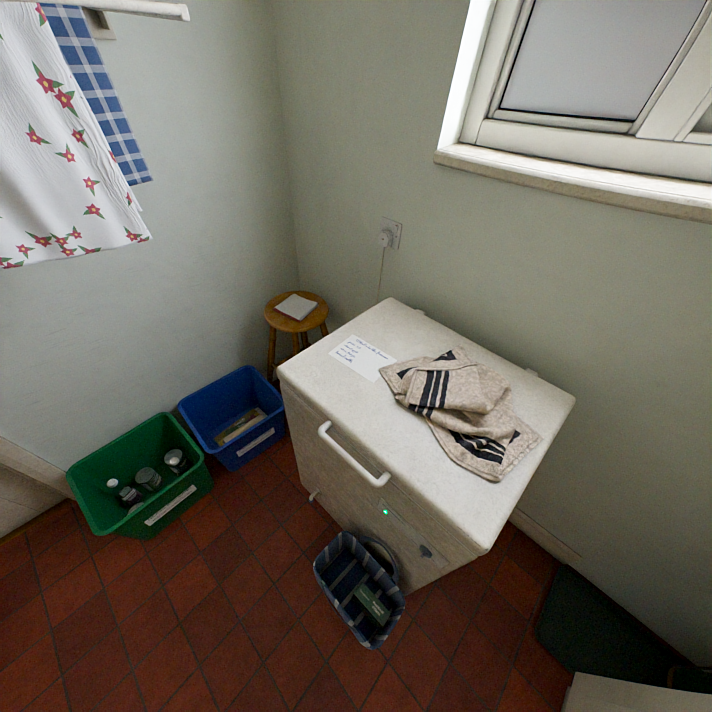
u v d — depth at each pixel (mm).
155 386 1300
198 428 1469
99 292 969
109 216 601
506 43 673
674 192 555
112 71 758
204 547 1253
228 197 1089
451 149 766
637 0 564
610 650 1086
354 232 1122
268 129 1064
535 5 645
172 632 1081
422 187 850
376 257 1110
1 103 459
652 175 667
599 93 640
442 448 647
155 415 1338
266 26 920
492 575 1212
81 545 1255
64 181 535
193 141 931
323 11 808
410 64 725
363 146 914
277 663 1033
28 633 1087
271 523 1320
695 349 636
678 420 720
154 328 1157
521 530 1322
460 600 1156
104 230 604
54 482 1206
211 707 972
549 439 669
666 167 606
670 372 682
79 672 1024
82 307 959
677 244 577
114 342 1082
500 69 706
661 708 679
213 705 975
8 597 1151
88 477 1231
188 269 1127
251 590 1160
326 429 700
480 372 754
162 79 821
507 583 1196
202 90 887
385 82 782
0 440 998
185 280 1141
